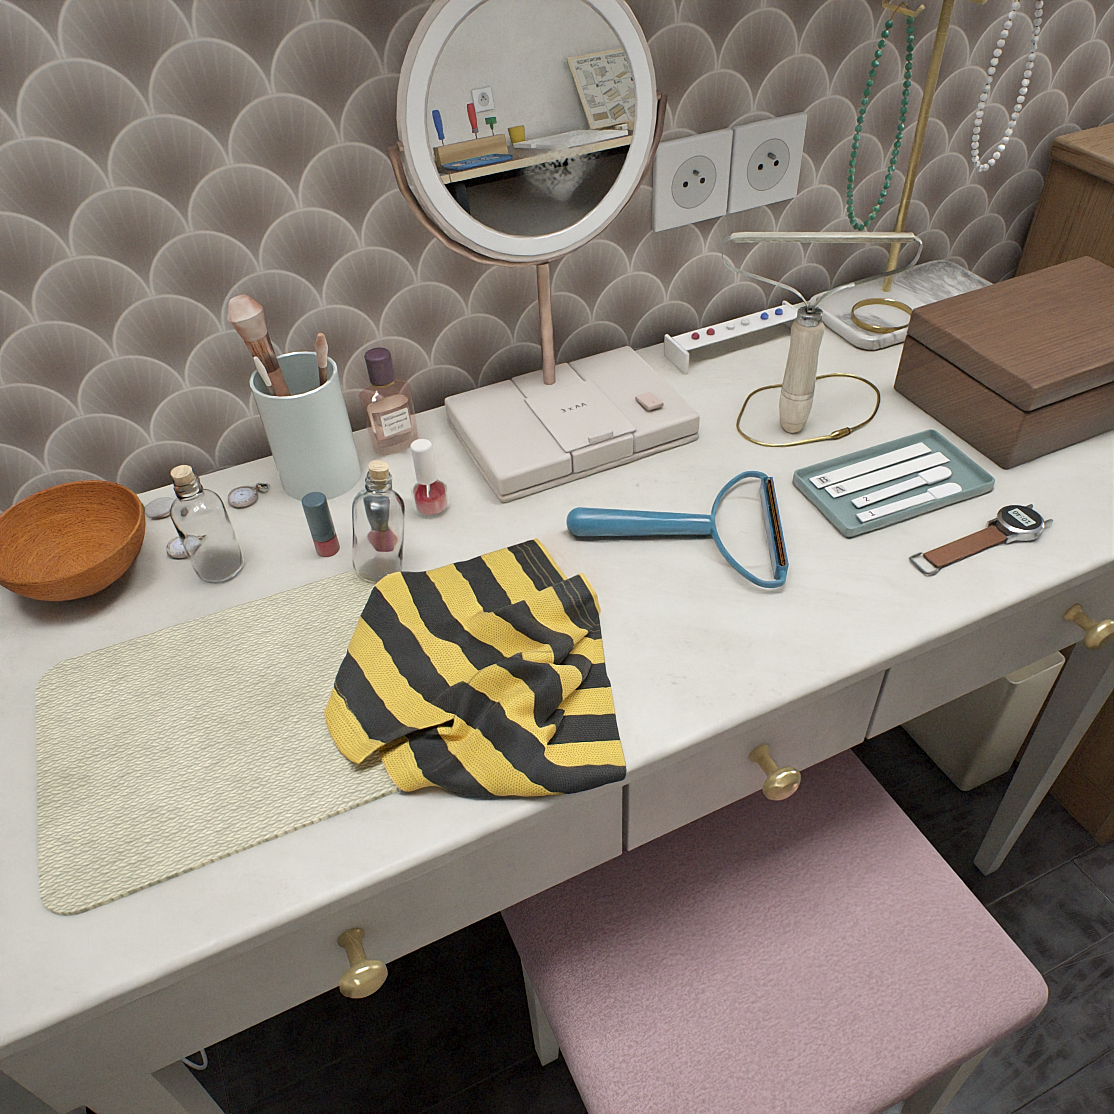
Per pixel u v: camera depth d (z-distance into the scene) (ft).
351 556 2.489
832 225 3.325
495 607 2.318
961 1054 2.475
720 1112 2.358
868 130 3.136
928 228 3.542
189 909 1.776
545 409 2.772
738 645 2.208
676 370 3.100
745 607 2.297
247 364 2.691
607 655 2.201
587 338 3.164
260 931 1.751
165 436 2.719
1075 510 2.512
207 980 1.873
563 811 1.965
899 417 2.856
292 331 2.688
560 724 2.041
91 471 2.686
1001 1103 3.674
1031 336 2.637
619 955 2.659
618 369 2.936
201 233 2.414
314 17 2.223
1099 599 2.650
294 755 2.010
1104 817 4.376
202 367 2.638
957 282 3.415
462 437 2.793
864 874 2.809
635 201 2.915
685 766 2.191
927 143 3.282
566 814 2.087
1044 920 4.202
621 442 2.672
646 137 2.499
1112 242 3.404
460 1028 3.958
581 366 2.958
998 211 3.650
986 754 4.464
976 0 2.660
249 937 1.746
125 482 2.754
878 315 3.262
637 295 3.143
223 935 1.736
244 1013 2.015
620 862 2.869
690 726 2.042
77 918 1.771
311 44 2.255
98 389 2.549
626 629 2.259
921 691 2.510
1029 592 2.305
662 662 2.178
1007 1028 2.526
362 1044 3.928
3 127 2.091
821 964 2.618
